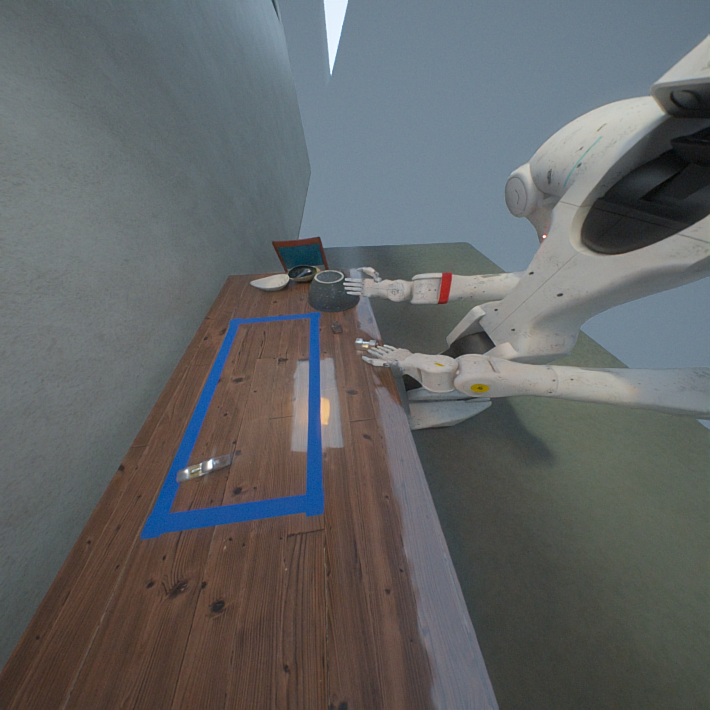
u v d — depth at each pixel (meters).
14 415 0.353
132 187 0.623
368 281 0.595
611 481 1.010
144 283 0.618
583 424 1.204
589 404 1.291
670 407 0.245
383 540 0.359
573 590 0.771
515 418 1.227
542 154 0.253
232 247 1.172
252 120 1.844
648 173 0.179
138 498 0.399
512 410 1.262
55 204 0.443
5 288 0.362
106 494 0.403
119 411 0.508
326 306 0.775
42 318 0.401
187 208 0.849
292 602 0.312
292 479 0.421
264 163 2.026
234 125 1.437
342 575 0.331
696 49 0.126
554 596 0.761
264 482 0.418
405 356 0.473
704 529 0.890
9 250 0.372
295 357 0.644
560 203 0.235
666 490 0.985
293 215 3.165
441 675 0.271
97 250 0.509
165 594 0.317
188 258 0.815
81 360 0.450
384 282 0.535
